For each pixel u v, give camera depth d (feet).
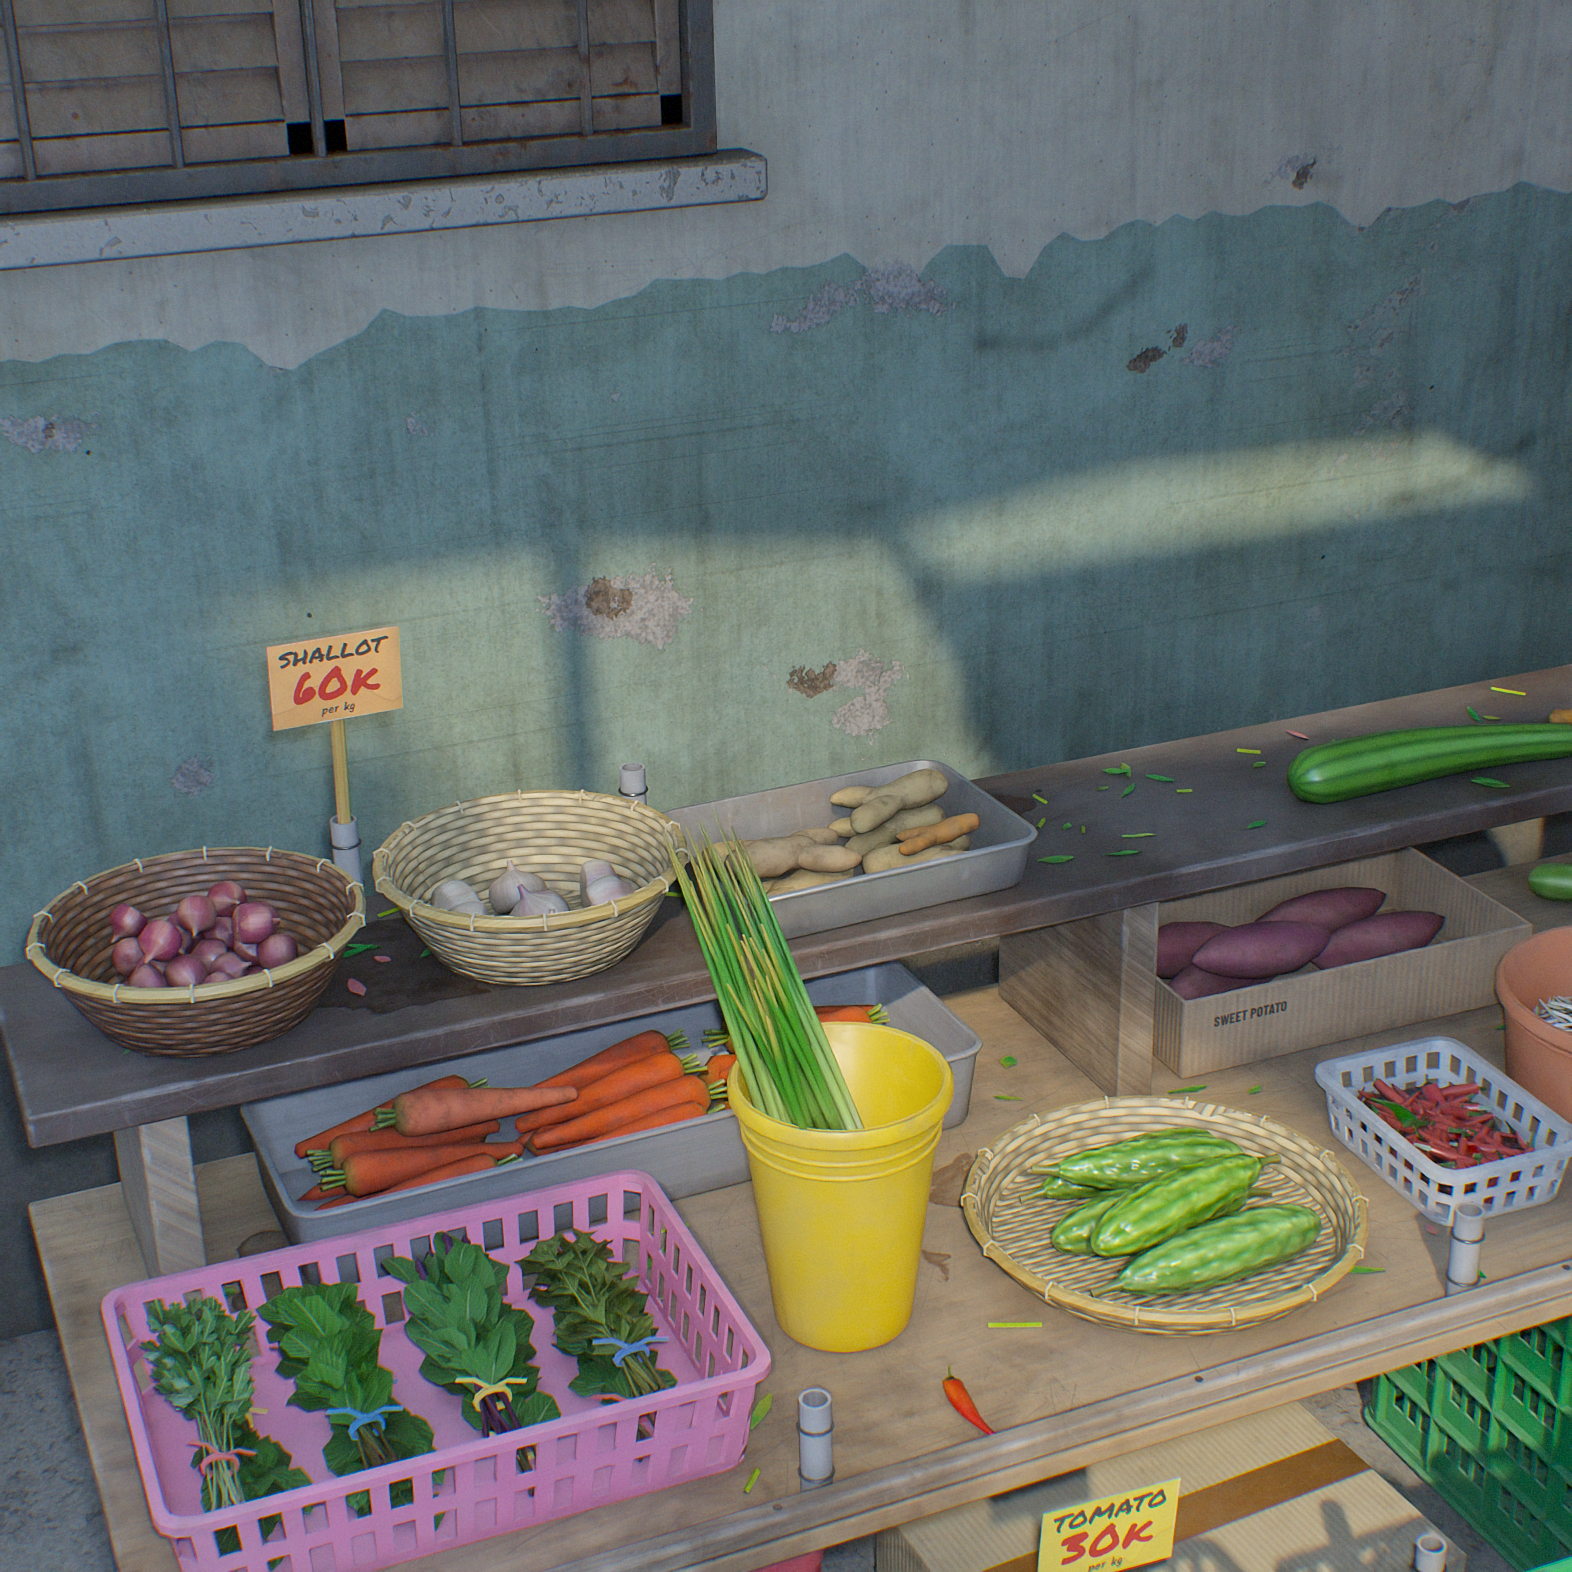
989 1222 6.055
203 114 7.878
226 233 7.882
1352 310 10.042
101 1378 5.591
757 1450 5.310
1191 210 9.565
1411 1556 6.791
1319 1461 7.170
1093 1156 6.025
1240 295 9.796
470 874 6.225
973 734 10.049
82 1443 8.688
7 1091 8.905
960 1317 5.745
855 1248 5.457
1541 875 7.700
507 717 9.166
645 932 6.082
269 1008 5.471
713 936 5.408
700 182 8.467
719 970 5.436
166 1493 5.193
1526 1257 5.928
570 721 9.279
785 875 6.345
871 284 9.122
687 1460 5.187
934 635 9.797
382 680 5.973
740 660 9.480
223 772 8.790
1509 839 11.504
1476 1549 8.042
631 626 9.237
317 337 8.356
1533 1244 5.978
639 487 9.042
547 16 8.237
